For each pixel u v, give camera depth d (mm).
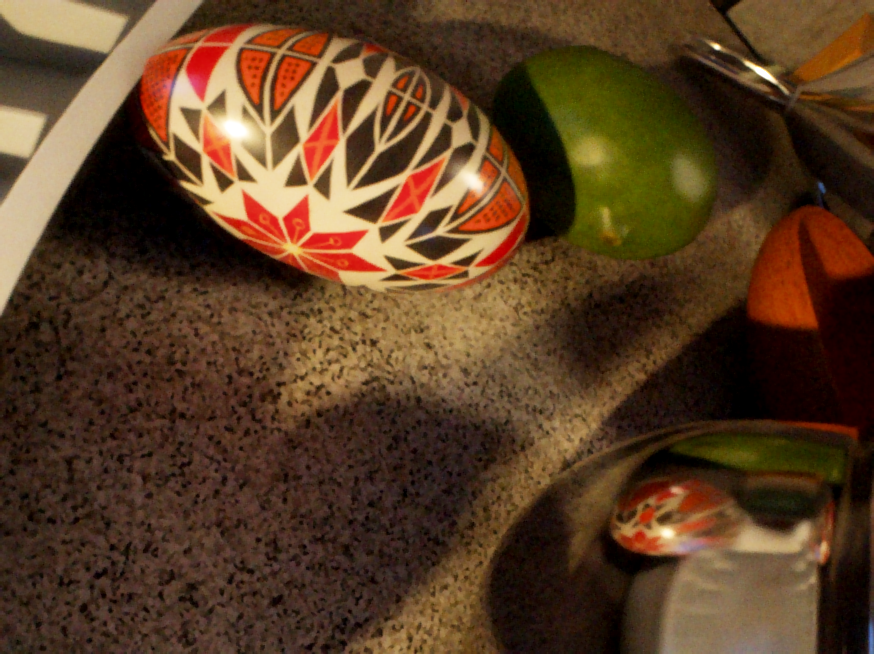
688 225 169
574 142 157
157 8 121
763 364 208
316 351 173
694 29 272
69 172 115
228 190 132
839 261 225
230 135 122
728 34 288
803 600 105
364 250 141
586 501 149
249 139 122
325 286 174
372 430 178
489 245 145
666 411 221
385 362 180
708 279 238
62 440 149
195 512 160
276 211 134
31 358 146
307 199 131
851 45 287
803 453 117
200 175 131
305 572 170
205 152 126
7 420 144
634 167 155
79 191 149
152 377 157
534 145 165
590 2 235
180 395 159
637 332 218
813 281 236
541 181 172
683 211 165
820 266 230
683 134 152
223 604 162
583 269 210
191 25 160
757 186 270
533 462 197
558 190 170
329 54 116
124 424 154
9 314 144
